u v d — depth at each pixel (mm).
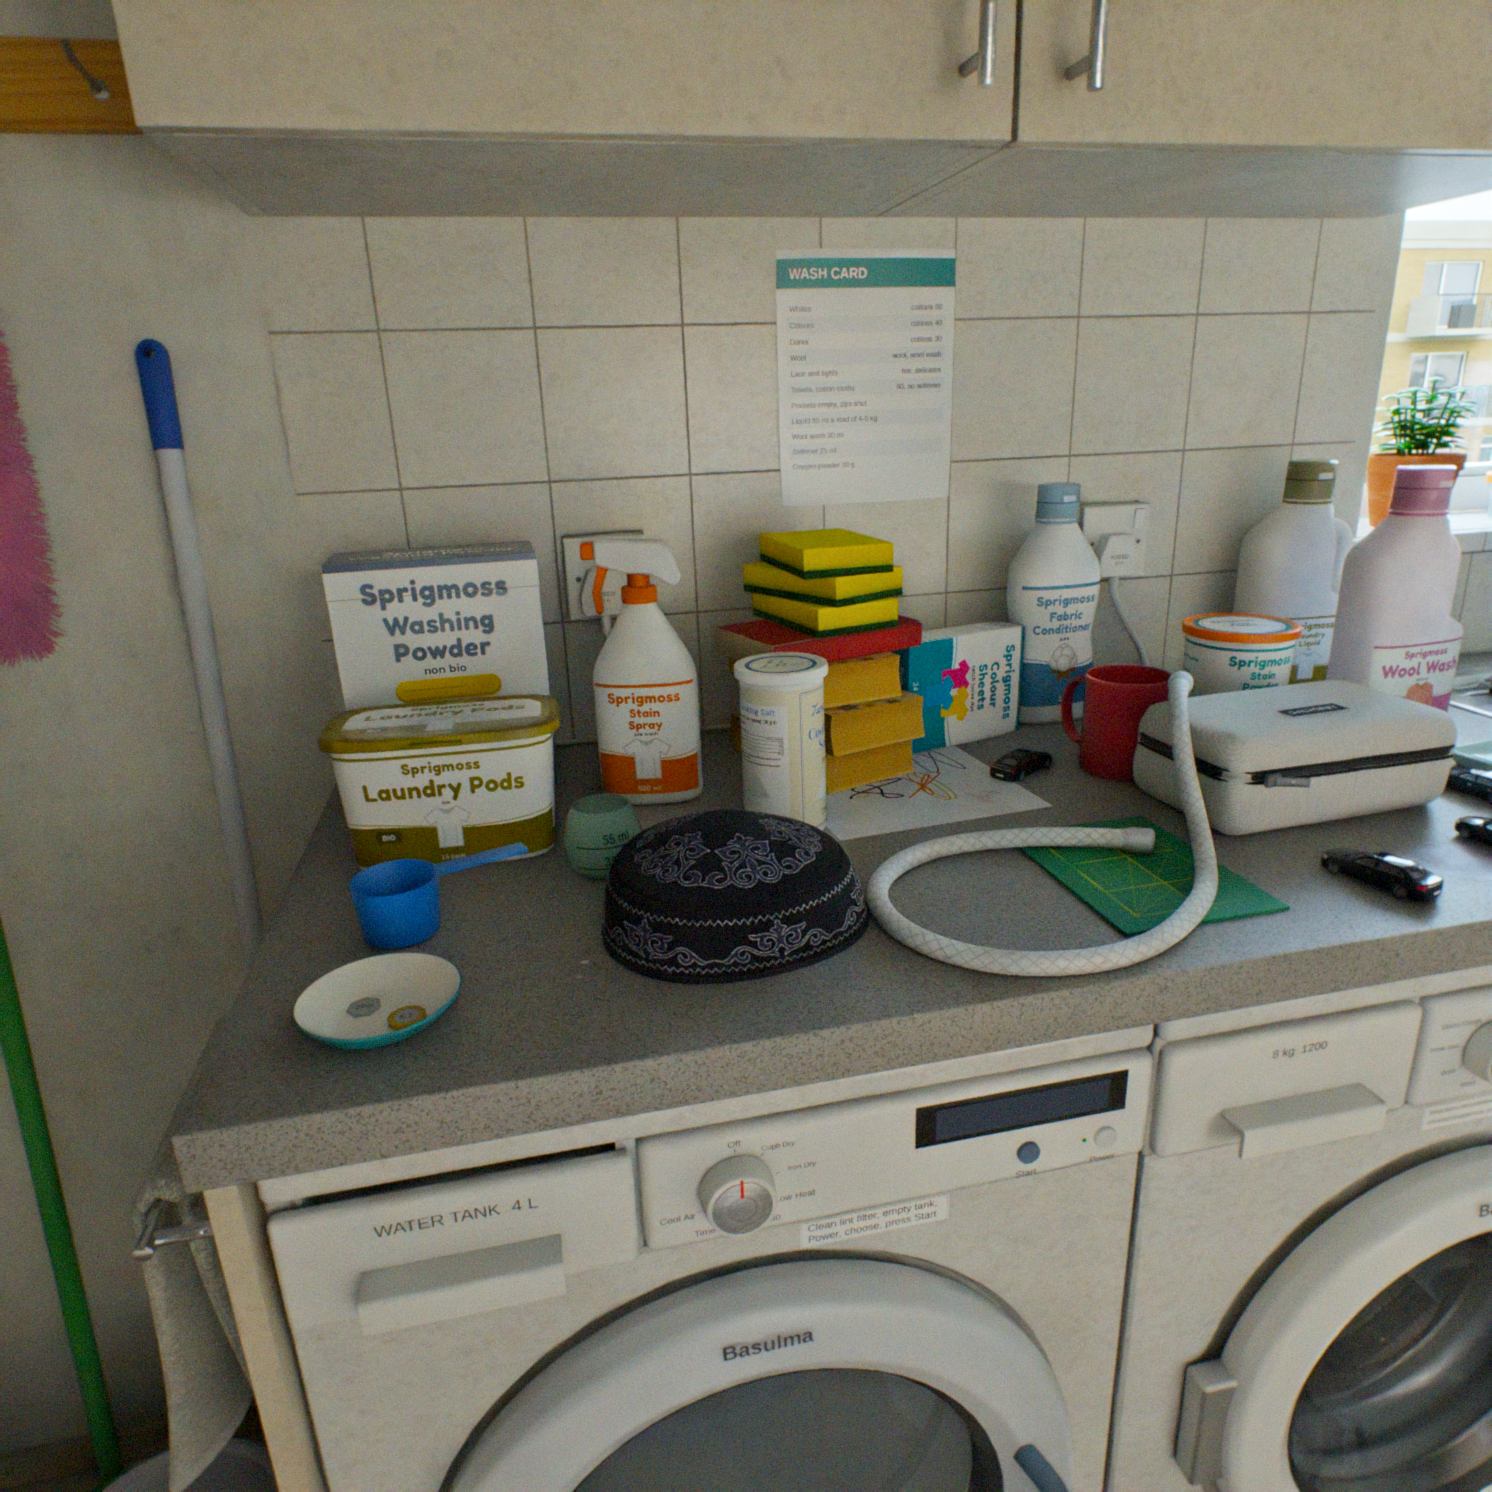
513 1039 613
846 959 688
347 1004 643
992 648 1088
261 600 1045
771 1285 682
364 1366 657
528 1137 627
